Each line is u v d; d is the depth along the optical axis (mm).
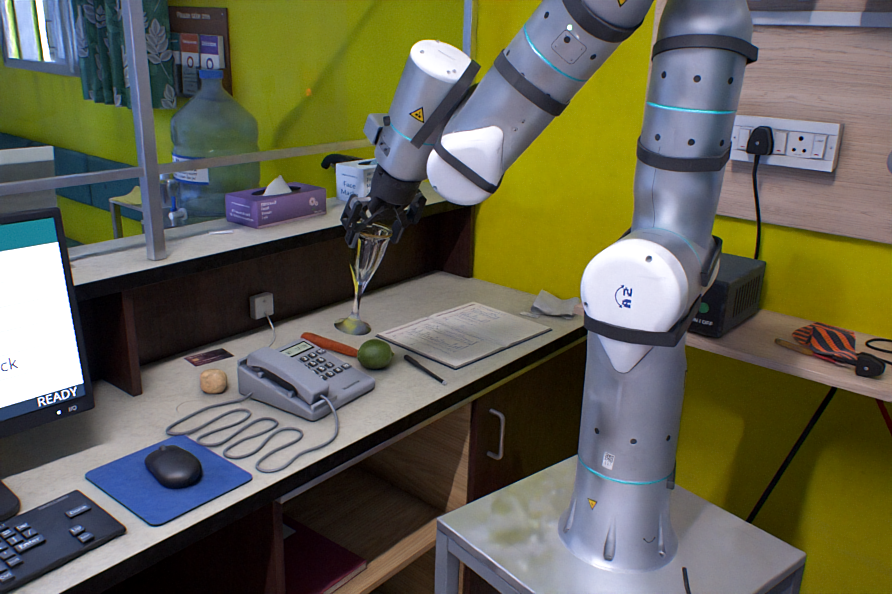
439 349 1702
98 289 1352
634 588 994
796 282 1668
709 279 974
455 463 1689
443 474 1721
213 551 1412
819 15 1496
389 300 2007
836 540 1746
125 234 3430
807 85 1550
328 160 2408
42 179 1281
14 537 1044
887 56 1455
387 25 2215
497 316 1901
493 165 1037
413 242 2159
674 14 900
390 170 1219
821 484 1737
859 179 1531
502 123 1007
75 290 1321
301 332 1789
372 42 2265
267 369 1436
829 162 1518
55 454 1277
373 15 2239
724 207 1709
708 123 913
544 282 2079
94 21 2852
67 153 3413
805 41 1534
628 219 1881
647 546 1027
